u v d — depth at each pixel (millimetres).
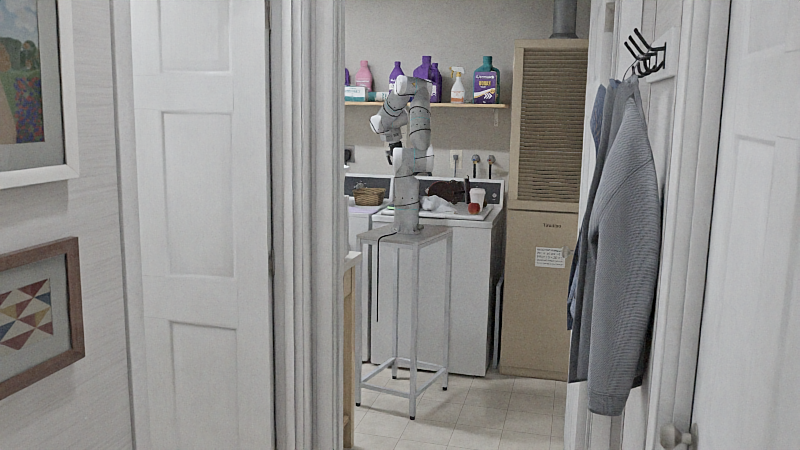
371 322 4021
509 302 3883
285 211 2233
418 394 3413
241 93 2171
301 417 2354
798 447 752
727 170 1191
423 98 3464
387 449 3099
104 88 1261
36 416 1141
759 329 934
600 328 1518
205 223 2277
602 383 1542
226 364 2347
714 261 1253
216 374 2362
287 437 2369
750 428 943
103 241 1286
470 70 4344
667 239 1354
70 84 1136
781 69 901
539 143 3698
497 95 4151
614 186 1484
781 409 821
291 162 2200
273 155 2224
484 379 3906
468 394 3701
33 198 1109
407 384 3821
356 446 3121
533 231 3783
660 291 1398
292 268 2260
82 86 1204
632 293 1511
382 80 4503
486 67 4137
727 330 1128
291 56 2145
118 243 1329
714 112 1263
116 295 1333
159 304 2366
